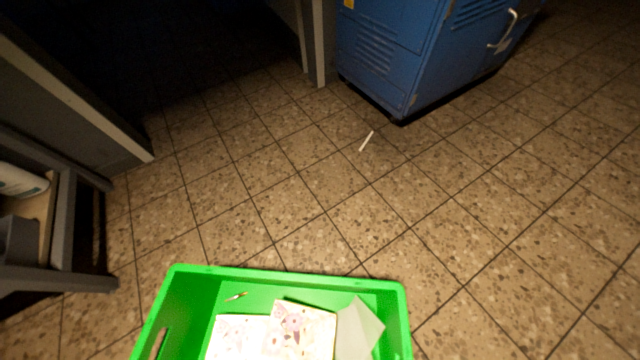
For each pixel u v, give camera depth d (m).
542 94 1.191
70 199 0.755
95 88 1.474
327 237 0.806
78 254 0.822
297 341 0.552
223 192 0.944
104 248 0.830
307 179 0.958
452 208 0.844
